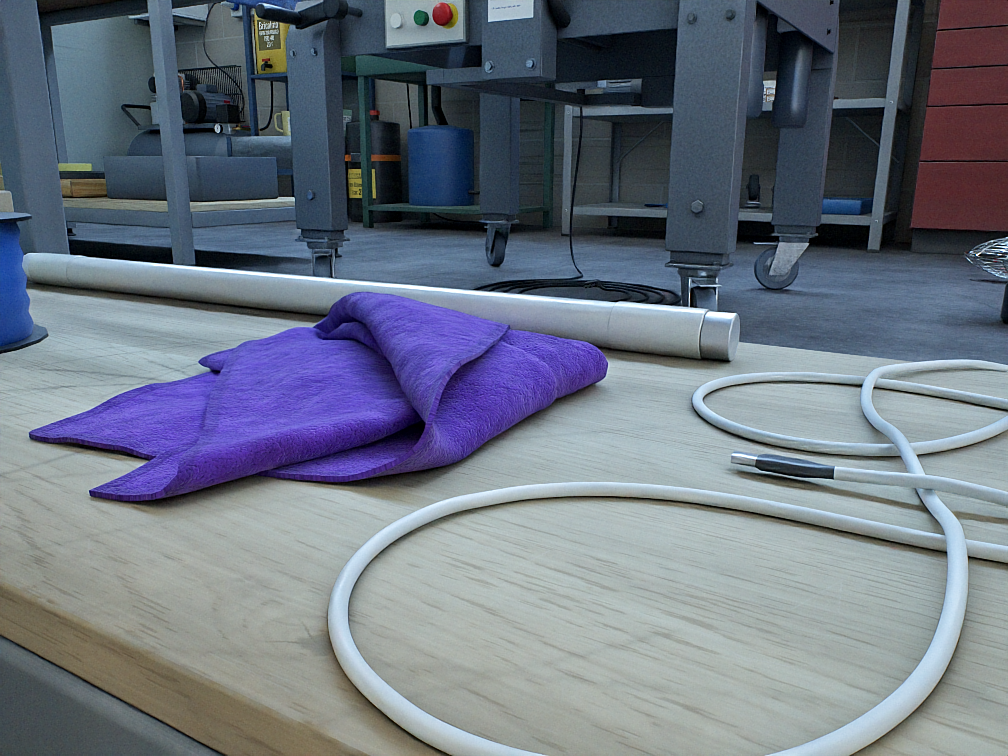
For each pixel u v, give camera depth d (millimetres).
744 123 1212
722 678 160
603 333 439
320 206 1628
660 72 1914
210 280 574
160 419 304
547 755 139
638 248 2845
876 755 140
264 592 192
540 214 3934
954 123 2571
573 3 1317
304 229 1667
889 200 3140
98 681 183
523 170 3930
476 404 290
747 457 266
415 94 4154
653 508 240
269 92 4664
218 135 4452
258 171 2346
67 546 214
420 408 265
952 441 289
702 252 1247
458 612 184
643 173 3623
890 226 3138
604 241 3105
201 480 243
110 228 3611
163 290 599
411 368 294
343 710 150
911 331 1422
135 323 515
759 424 319
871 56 3065
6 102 796
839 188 3222
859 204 2778
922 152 2634
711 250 1239
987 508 241
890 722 143
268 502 243
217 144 4418
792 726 147
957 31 2514
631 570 203
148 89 5038
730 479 263
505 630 177
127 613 182
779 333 1399
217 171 2217
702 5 1168
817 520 227
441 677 160
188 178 2185
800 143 1795
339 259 2466
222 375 354
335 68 1572
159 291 602
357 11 1521
